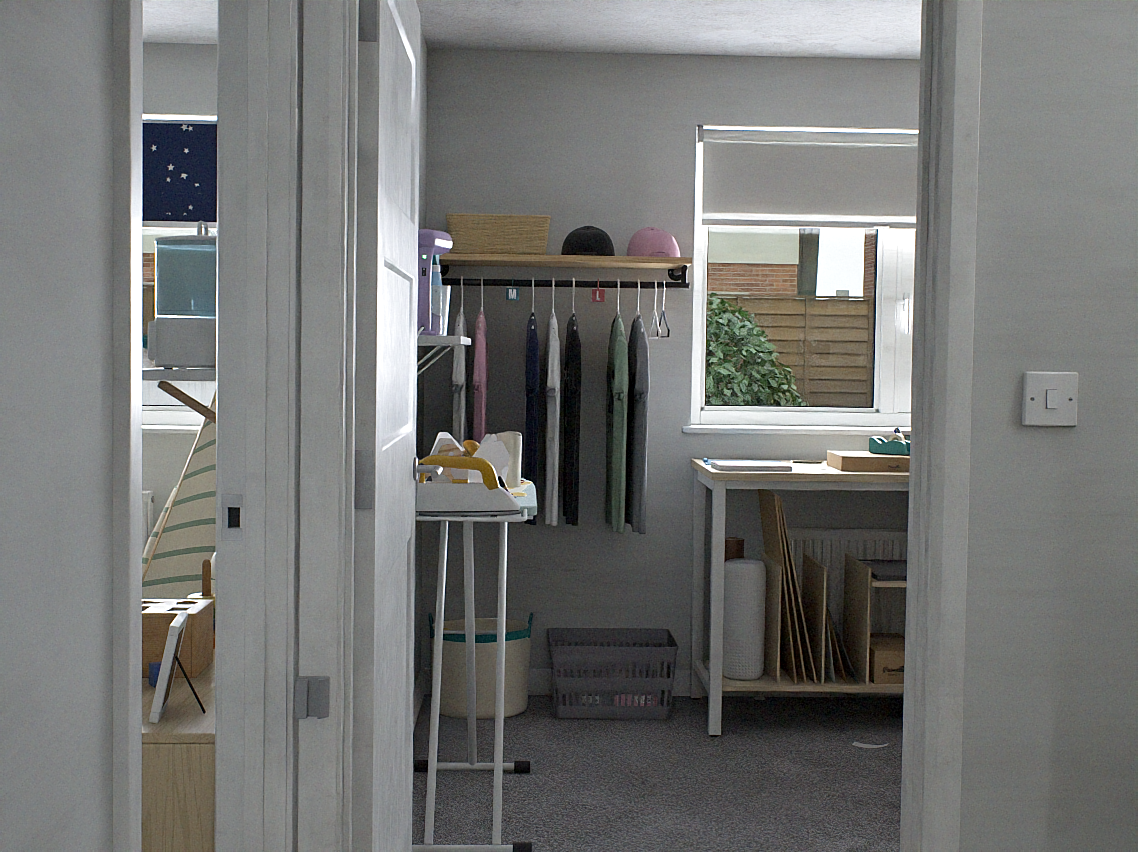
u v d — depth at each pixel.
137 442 1.323
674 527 5.440
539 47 5.277
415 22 3.132
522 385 5.397
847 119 5.391
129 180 1.288
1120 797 2.362
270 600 2.280
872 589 5.398
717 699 4.868
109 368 1.283
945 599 2.322
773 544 5.028
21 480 1.061
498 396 5.396
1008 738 2.351
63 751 1.168
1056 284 2.319
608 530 5.433
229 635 2.280
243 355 2.261
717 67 5.366
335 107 2.258
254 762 2.280
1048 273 2.318
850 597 5.180
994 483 2.331
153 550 4.666
